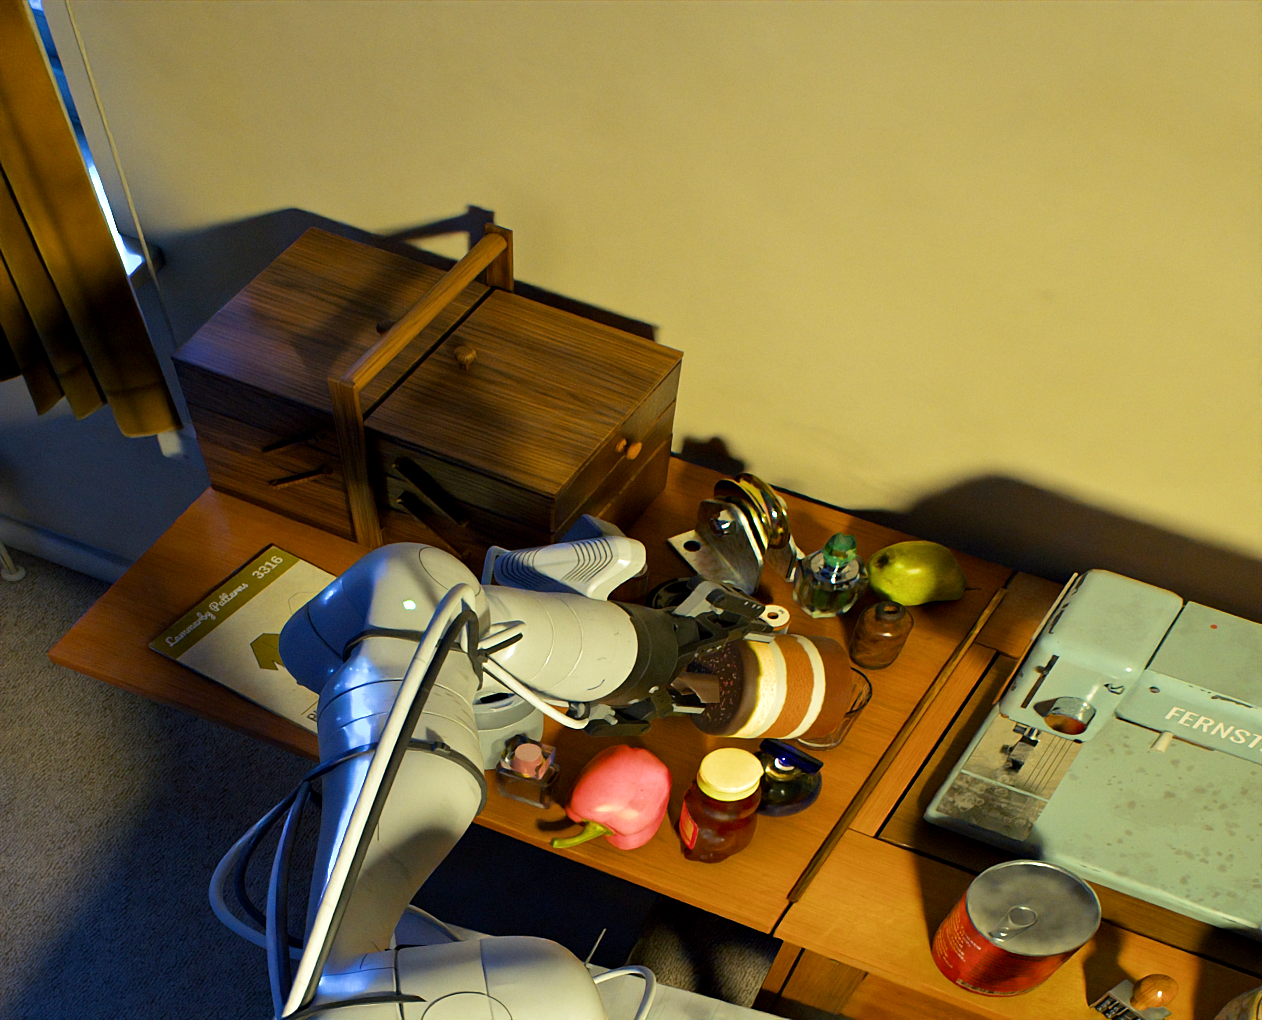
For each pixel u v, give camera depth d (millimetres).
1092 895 1191
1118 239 1110
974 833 1314
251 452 1395
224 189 1453
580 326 1326
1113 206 1088
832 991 1405
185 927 2108
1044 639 1119
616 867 1321
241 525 1473
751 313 1321
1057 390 1260
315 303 1337
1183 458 1271
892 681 1400
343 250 1363
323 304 1336
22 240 1360
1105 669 1112
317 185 1397
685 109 1161
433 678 630
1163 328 1163
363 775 739
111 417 1921
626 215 1279
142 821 2177
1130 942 1291
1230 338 1147
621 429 1294
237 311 1333
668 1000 1402
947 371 1290
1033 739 1322
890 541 1466
